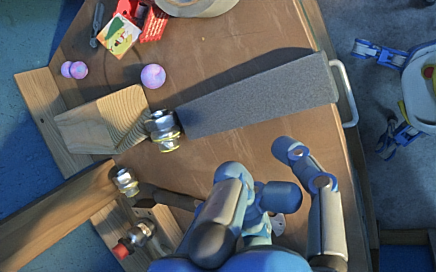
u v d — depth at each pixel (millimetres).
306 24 221
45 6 574
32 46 538
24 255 353
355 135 829
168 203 422
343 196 265
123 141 341
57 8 602
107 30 287
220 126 289
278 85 228
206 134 307
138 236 441
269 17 226
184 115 313
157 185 473
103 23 361
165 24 296
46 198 406
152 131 332
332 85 200
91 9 363
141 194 529
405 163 940
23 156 489
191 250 83
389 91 868
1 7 483
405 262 965
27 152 498
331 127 241
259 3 225
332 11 860
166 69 330
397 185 998
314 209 118
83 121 351
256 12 231
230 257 79
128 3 289
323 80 202
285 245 353
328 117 238
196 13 220
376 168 1028
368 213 921
